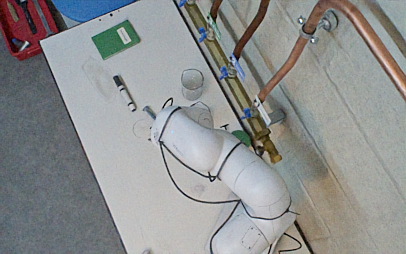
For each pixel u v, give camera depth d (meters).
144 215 1.218
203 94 1.341
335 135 0.767
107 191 1.239
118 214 1.218
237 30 1.019
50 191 2.033
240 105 0.929
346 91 0.665
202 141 0.734
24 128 2.132
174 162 1.269
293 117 0.921
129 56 1.381
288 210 0.714
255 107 0.855
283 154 1.087
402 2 0.471
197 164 0.741
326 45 0.662
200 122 0.824
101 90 1.341
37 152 2.094
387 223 0.727
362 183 0.749
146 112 1.319
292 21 0.733
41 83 2.213
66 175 2.059
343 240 0.951
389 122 0.591
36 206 2.009
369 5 0.526
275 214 0.705
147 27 1.416
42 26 2.317
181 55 1.384
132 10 1.436
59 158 2.085
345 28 0.595
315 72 0.734
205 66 1.373
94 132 1.296
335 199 0.894
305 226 1.172
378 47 0.470
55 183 2.046
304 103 0.832
